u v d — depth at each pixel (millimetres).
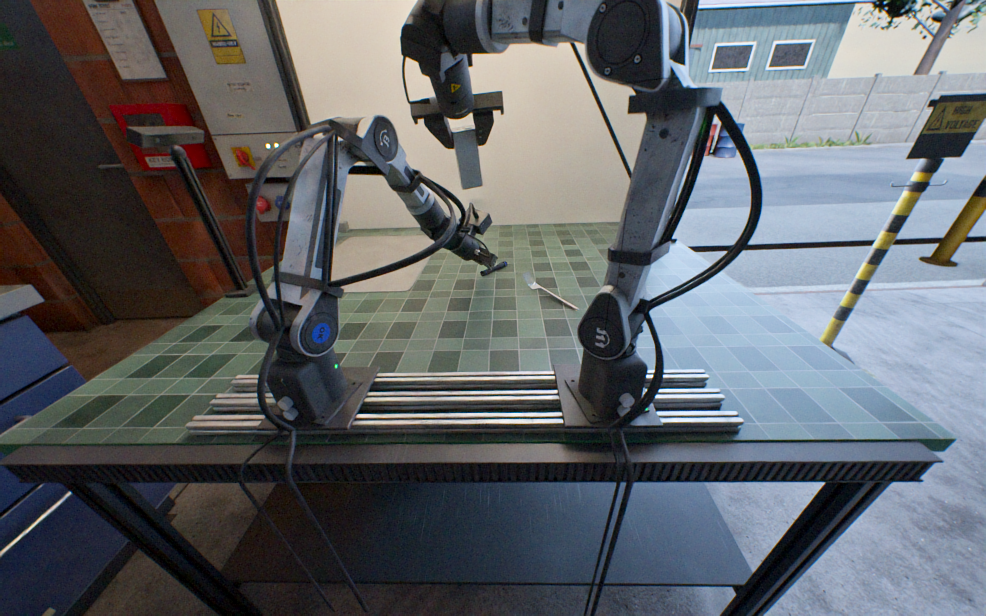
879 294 2403
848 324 2084
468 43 364
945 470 1234
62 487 865
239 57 1413
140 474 457
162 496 1115
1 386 766
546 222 1365
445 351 628
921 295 2371
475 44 360
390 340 666
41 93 1714
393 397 503
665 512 915
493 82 1124
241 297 859
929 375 1669
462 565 822
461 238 734
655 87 260
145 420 501
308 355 431
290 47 1086
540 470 432
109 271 2223
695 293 797
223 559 1056
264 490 1254
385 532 894
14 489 781
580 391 478
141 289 2294
